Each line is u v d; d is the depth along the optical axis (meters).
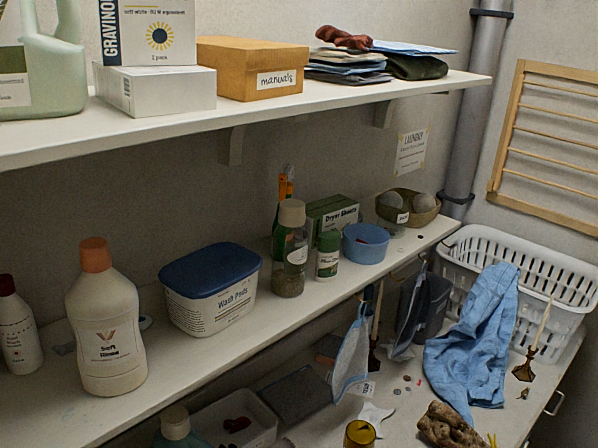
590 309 1.353
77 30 0.539
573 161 1.587
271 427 1.136
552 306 1.398
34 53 0.501
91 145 0.483
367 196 1.503
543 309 1.423
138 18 0.579
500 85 1.692
